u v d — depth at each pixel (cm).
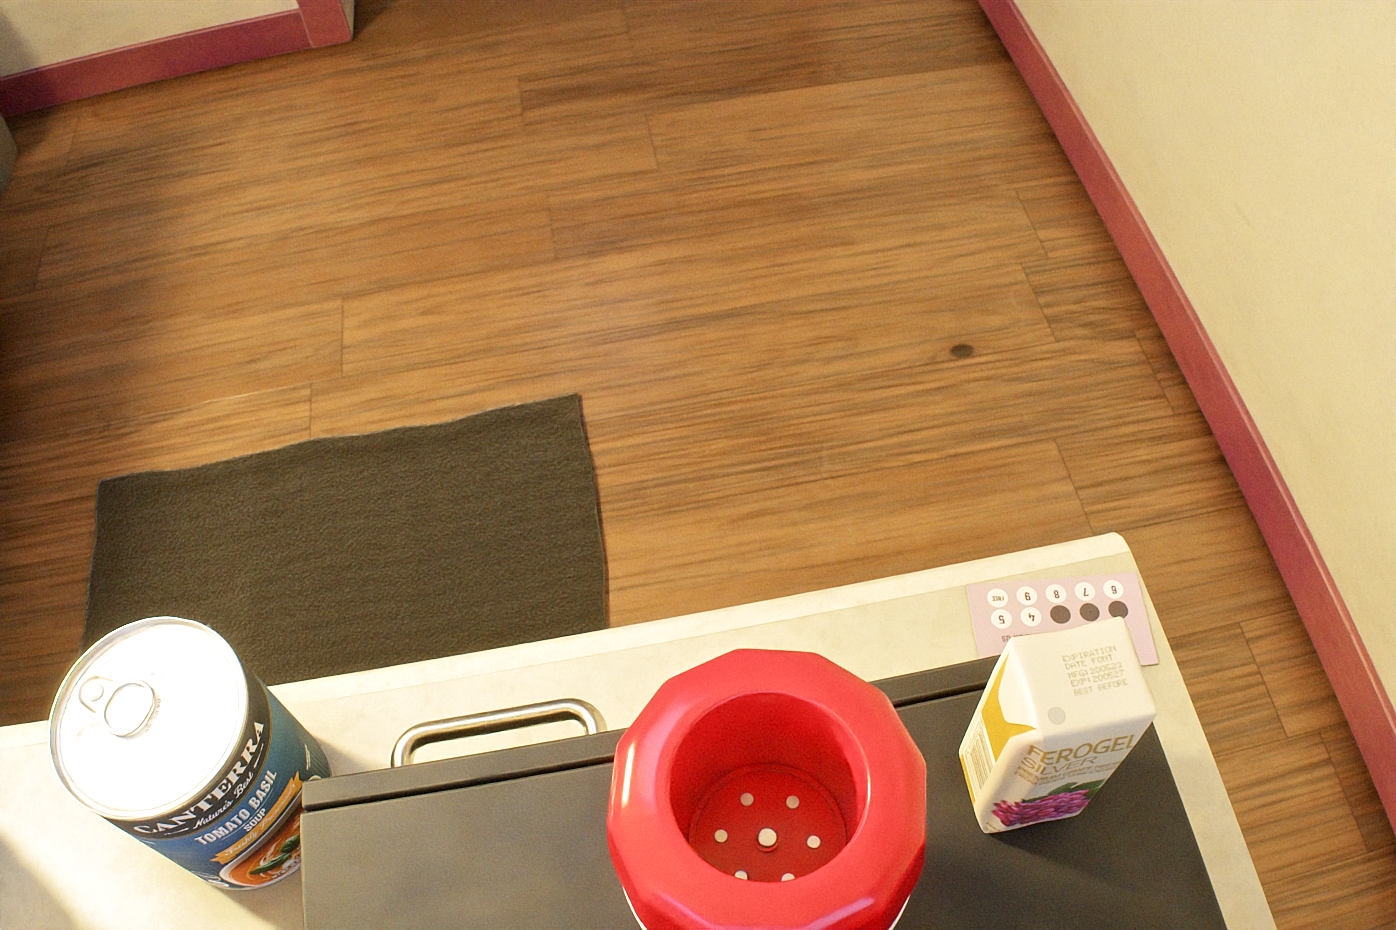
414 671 56.7
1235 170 156.0
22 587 169.0
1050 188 205.9
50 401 189.7
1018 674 33.6
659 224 204.8
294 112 229.0
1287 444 155.6
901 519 168.9
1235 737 147.3
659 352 188.5
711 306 193.4
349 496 175.0
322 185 215.7
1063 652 33.8
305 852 41.5
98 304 201.9
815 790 35.0
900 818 29.0
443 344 191.7
